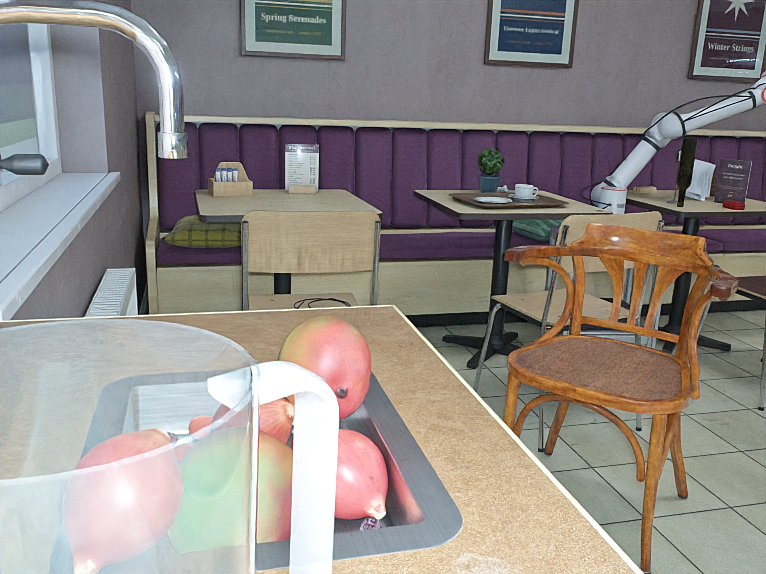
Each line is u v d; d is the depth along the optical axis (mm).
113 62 2589
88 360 747
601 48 4128
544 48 4025
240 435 530
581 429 2632
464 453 581
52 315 1378
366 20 3749
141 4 3459
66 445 570
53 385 682
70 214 1562
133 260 3116
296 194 3142
